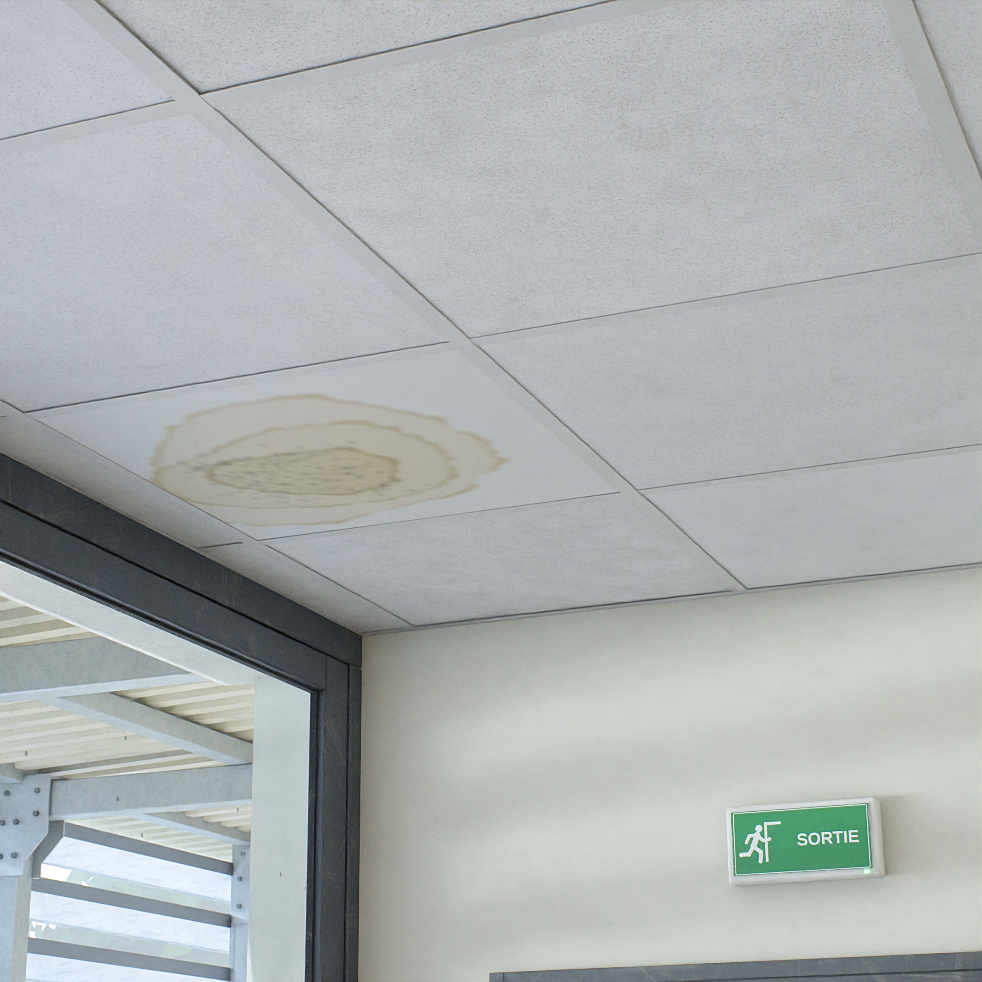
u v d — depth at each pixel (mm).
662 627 3354
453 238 2017
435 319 2209
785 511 2896
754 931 3148
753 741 3237
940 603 3185
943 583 3192
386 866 3421
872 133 1816
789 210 1964
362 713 3523
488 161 1860
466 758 3422
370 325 2230
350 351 2302
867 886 3101
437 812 3414
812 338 2275
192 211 1956
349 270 2090
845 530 2989
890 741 3152
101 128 1791
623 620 3385
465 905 3346
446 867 3379
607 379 2391
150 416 2490
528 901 3306
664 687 3322
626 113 1776
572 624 3418
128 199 1930
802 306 2188
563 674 3398
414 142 1824
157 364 2335
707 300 2167
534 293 2149
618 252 2052
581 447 2617
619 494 2808
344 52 1676
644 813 3273
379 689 3524
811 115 1783
